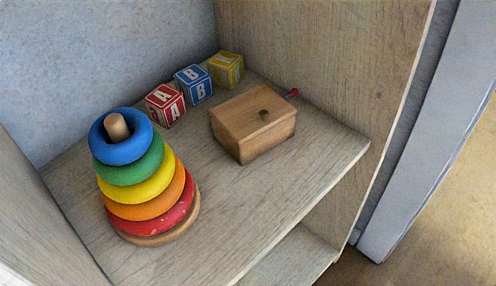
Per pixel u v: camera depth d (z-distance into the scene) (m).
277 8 0.425
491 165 0.870
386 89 0.374
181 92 0.462
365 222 0.695
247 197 0.396
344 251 0.756
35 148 0.423
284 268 0.677
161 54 0.501
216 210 0.387
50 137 0.433
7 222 0.134
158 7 0.451
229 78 0.499
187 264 0.347
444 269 0.697
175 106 0.462
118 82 0.472
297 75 0.475
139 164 0.298
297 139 0.448
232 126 0.403
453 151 0.417
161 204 0.330
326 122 0.464
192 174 0.422
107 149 0.279
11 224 0.138
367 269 0.722
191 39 0.527
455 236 0.746
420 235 0.761
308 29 0.409
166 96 0.458
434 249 0.732
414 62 0.326
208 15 0.525
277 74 0.507
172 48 0.510
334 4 0.358
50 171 0.437
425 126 0.433
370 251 0.719
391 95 0.373
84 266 0.255
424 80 0.409
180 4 0.475
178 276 0.338
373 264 0.728
